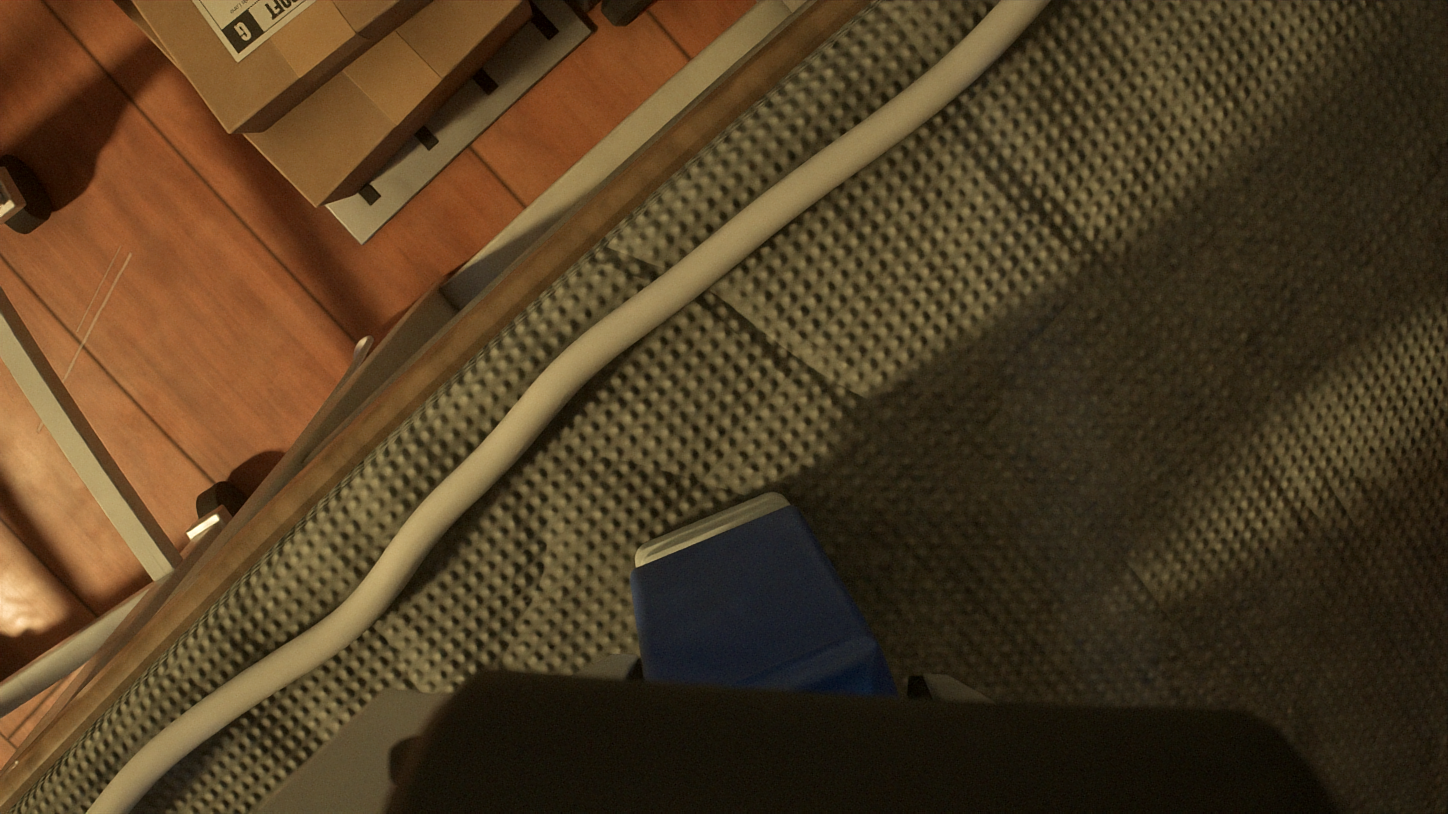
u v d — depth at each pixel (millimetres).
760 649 128
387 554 170
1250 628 195
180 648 177
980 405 180
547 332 170
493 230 1028
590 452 174
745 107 179
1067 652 191
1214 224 177
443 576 176
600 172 939
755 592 143
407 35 826
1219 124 174
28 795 182
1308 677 199
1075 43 168
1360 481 191
